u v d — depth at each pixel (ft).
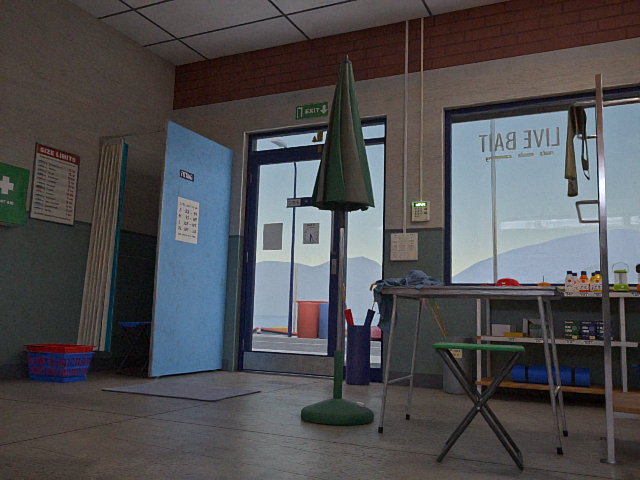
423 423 10.121
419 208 16.220
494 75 15.900
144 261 19.191
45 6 15.995
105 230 16.969
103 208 17.123
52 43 16.167
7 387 13.043
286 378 16.711
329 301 17.444
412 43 17.067
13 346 14.827
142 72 19.365
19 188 14.555
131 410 10.527
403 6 16.472
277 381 15.880
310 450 7.816
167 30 18.301
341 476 6.584
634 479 6.844
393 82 17.164
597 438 9.258
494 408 12.139
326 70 18.198
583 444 8.760
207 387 13.902
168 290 16.222
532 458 7.749
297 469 6.827
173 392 12.941
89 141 17.250
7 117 14.862
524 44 15.660
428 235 16.104
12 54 15.042
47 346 14.290
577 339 13.191
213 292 18.108
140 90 19.255
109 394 12.446
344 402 10.121
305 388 14.527
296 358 17.660
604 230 8.022
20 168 14.597
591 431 9.852
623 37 14.621
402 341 16.025
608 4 14.877
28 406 10.615
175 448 7.692
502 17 16.016
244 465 6.934
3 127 14.753
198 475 6.446
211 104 19.980
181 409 10.804
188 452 7.493
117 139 17.319
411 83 16.915
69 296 16.437
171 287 16.339
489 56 16.029
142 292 19.066
